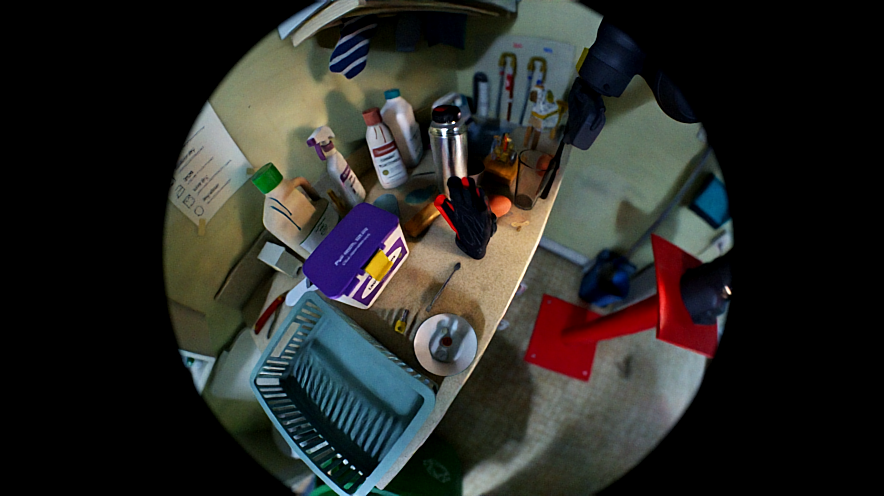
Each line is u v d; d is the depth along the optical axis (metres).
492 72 0.664
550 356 1.047
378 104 0.544
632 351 0.962
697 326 0.259
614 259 0.942
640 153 0.561
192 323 0.226
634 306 0.528
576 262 1.352
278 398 0.243
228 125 0.219
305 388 0.300
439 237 0.470
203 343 0.224
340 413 0.277
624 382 0.868
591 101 0.223
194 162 0.182
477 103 0.840
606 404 0.824
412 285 0.412
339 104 0.435
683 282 0.316
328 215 0.439
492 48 0.564
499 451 0.791
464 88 0.811
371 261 0.305
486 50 0.583
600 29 0.119
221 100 0.172
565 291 1.264
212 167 0.228
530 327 1.169
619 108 0.491
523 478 0.667
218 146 0.220
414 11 0.284
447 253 0.445
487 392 0.993
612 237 0.991
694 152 0.361
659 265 0.367
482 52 0.599
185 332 0.187
